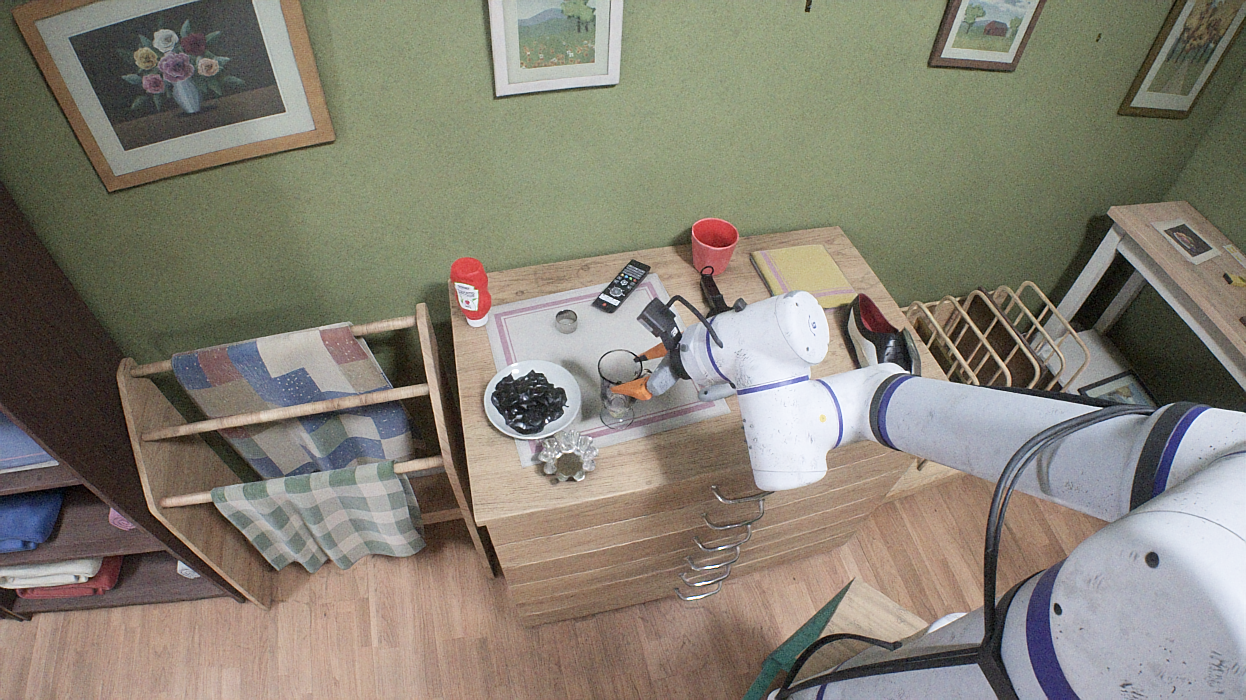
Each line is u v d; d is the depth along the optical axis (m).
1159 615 0.212
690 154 1.273
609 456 1.063
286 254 1.201
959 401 0.598
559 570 1.261
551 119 1.135
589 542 1.177
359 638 1.580
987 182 1.548
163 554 1.591
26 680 1.337
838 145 1.339
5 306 0.841
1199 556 0.198
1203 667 0.187
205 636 1.528
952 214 1.618
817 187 1.426
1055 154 1.519
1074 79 1.312
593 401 1.139
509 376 1.151
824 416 0.758
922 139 1.377
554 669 1.556
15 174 0.859
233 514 1.245
